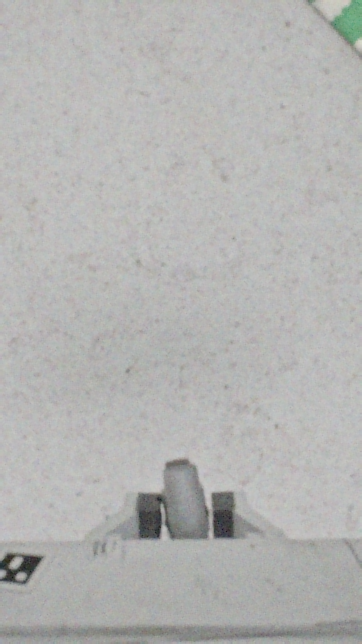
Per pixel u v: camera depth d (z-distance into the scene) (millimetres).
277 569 152
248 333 339
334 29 339
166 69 326
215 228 334
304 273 342
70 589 147
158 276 330
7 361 320
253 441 341
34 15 315
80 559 160
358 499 352
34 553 163
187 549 162
